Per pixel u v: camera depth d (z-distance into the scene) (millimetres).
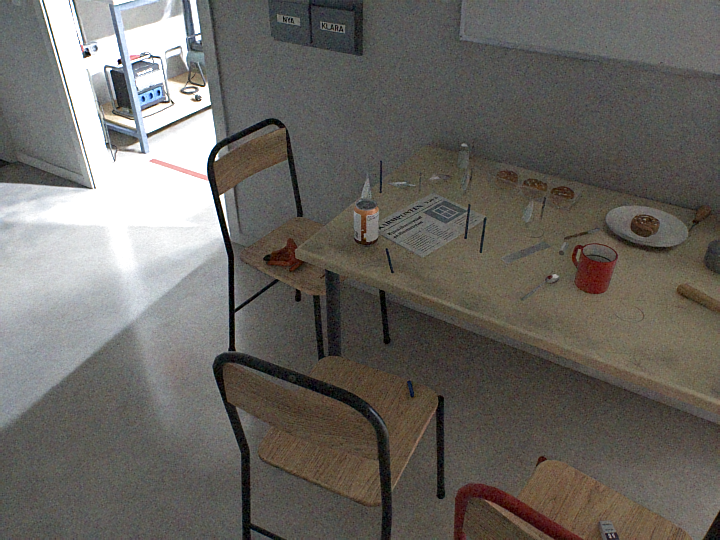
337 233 1683
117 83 3858
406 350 2377
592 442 2022
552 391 2204
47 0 2879
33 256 2900
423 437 2040
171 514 1814
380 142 2257
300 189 2594
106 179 3474
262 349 2383
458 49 1923
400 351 2373
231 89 2519
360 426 1124
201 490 1880
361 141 2300
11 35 3143
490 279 1512
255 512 1819
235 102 2544
